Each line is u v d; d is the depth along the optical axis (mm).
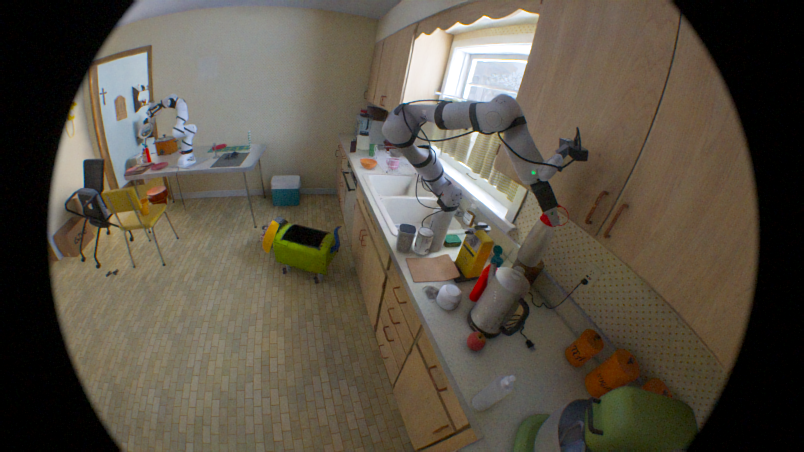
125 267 1399
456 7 943
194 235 2033
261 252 2098
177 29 1367
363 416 1161
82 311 866
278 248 1781
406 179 1895
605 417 269
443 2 1005
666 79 271
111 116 1709
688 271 285
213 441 776
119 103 1802
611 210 469
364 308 1848
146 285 1371
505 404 556
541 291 993
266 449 858
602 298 726
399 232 1015
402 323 1058
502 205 1368
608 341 669
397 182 1881
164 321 1217
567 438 414
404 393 1055
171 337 1152
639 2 244
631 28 297
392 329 1200
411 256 1057
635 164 397
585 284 786
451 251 1150
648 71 303
